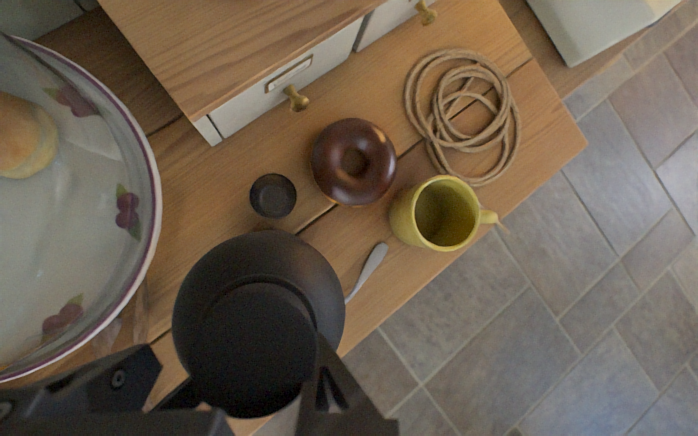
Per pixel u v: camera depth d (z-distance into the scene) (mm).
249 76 306
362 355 1342
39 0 335
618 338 1601
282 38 314
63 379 121
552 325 1529
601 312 1586
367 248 438
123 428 89
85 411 115
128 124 289
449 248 369
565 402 1528
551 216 1548
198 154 400
